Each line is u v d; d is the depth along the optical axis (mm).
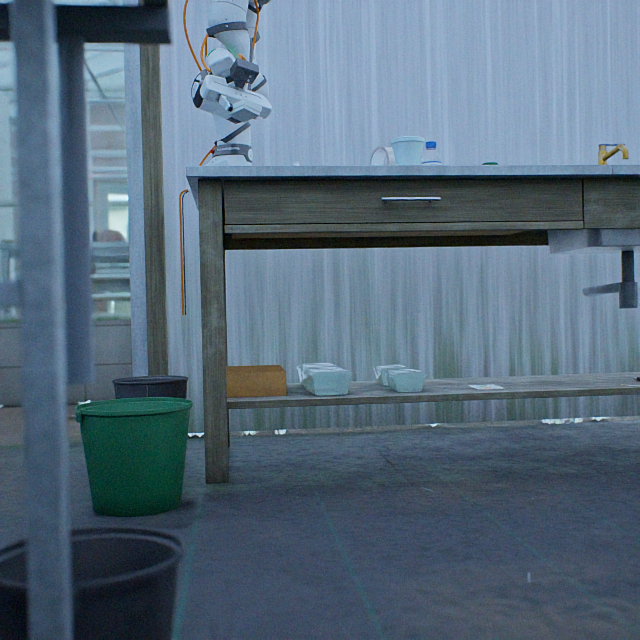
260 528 1741
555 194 2313
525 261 3144
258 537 1672
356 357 3076
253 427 3036
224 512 1887
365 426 3083
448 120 3103
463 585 1355
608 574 1394
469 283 3121
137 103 2937
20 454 2749
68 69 894
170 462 1899
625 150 2740
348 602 1289
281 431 3065
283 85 3031
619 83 3177
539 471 2270
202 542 1645
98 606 821
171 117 2987
